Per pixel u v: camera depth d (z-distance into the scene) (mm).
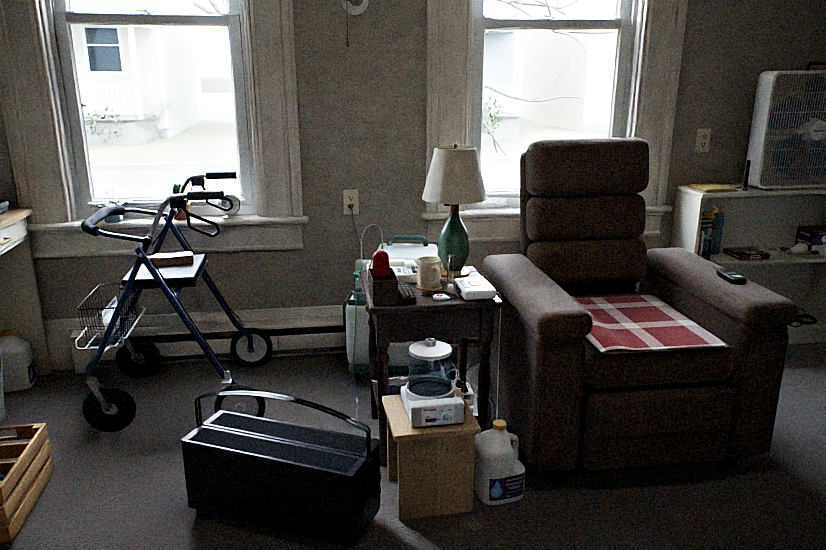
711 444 2266
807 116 3157
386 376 2317
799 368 3211
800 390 2996
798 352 3388
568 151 2635
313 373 3146
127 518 2150
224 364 3242
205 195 2438
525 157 2743
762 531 2096
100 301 3144
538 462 2222
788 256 3391
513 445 2242
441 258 2526
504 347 2484
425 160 3176
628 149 2668
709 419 2236
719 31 3207
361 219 3212
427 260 2435
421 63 3051
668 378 2203
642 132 3274
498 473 2168
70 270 3085
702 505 2214
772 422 2302
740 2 3183
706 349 2202
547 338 2103
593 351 2179
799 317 3569
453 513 2165
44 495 2268
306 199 3148
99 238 3047
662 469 2407
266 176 3076
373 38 2992
